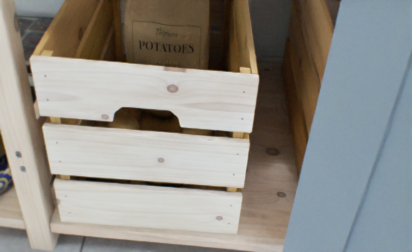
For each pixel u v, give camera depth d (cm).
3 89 51.4
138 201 62.3
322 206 41.4
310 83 71.3
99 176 59.7
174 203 62.4
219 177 59.5
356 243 38.1
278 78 99.3
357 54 33.3
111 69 50.3
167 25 80.8
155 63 84.7
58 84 51.6
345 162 36.9
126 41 83.2
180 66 84.8
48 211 64.3
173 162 58.1
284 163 78.5
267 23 100.8
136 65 50.6
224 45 96.9
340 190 38.3
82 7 68.7
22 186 60.3
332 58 36.3
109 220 64.6
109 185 61.1
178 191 61.3
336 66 35.9
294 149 80.4
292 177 76.0
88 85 51.6
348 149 36.3
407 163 30.8
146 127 81.5
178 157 57.6
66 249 68.2
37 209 62.7
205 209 63.0
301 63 79.7
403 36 28.6
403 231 32.2
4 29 47.0
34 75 51.0
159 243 70.5
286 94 93.0
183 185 69.8
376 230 35.2
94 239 70.1
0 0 45.2
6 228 70.0
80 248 68.7
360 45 32.8
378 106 32.1
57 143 56.6
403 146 30.9
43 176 61.4
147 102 52.8
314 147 41.0
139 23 81.0
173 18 81.0
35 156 58.0
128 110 84.9
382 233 34.6
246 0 66.6
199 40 82.3
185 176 59.5
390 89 30.6
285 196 72.6
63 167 58.9
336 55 35.7
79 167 58.9
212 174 59.2
